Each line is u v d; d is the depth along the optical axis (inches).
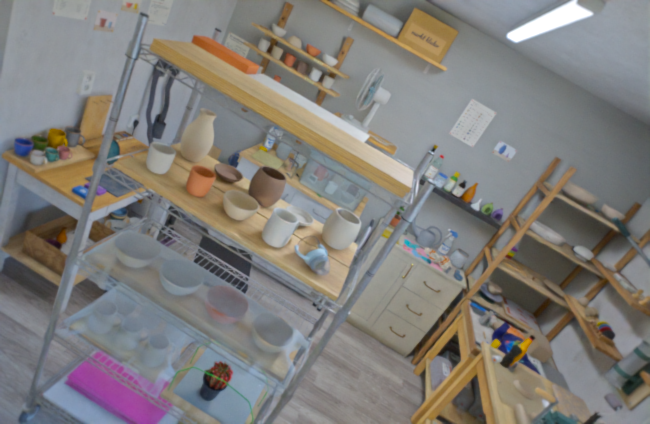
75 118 94.80
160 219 115.16
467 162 129.87
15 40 71.46
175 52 44.58
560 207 127.41
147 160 52.80
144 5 95.15
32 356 82.10
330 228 58.24
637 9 45.98
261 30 122.42
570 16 52.15
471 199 128.68
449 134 128.59
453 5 102.66
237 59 53.84
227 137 146.76
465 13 104.18
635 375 89.01
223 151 148.81
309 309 137.31
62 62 82.97
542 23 62.62
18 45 72.46
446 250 135.79
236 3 131.78
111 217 113.35
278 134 140.11
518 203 130.01
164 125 125.81
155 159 52.14
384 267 130.73
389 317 135.47
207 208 52.26
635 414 86.38
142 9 95.27
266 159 129.49
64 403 69.35
